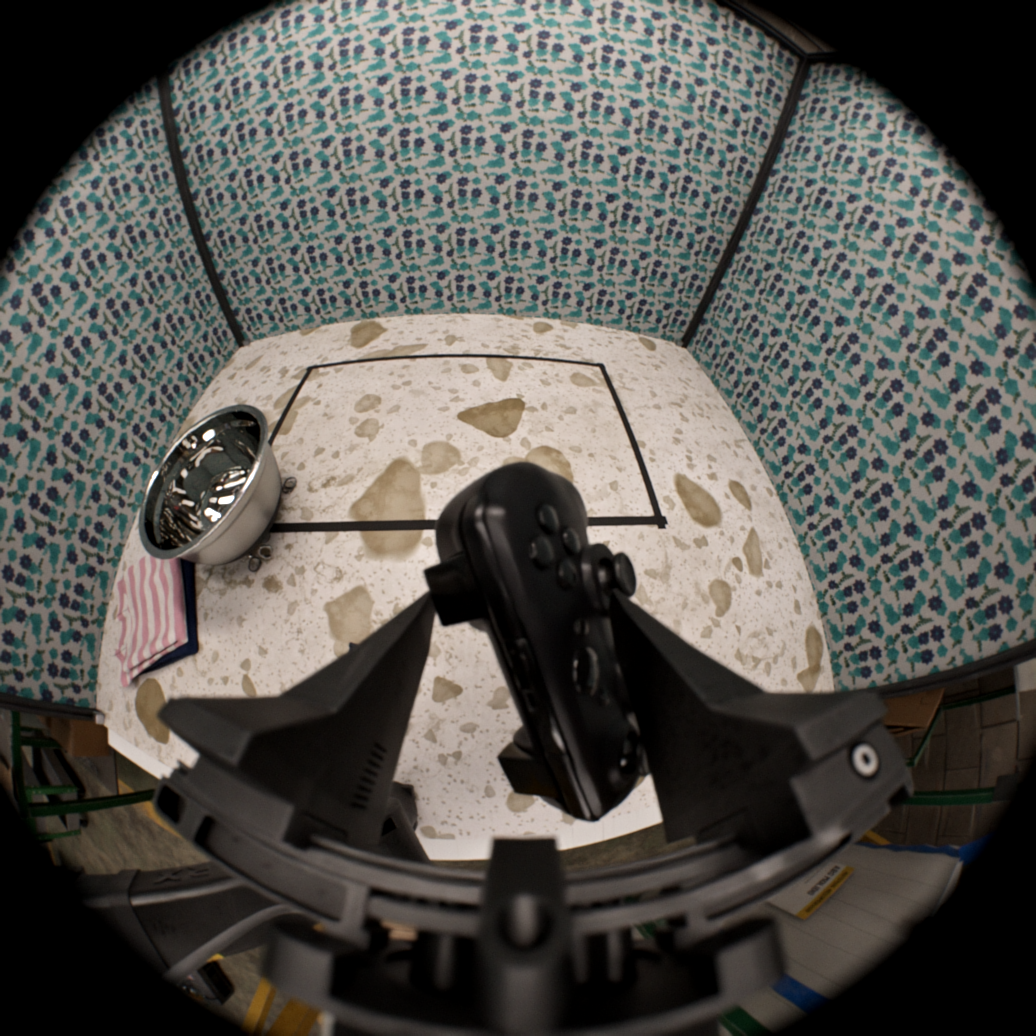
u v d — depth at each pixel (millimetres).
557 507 105
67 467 136
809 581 401
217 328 454
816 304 294
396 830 133
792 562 416
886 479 241
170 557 188
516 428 471
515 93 186
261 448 259
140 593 239
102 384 179
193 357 404
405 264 515
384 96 156
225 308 446
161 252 187
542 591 84
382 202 370
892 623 217
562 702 78
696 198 350
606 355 624
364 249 459
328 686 53
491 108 215
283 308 528
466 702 286
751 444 552
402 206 389
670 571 382
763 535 434
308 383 491
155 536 211
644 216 419
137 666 190
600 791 73
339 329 599
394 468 412
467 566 90
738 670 321
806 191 176
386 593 331
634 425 512
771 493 489
